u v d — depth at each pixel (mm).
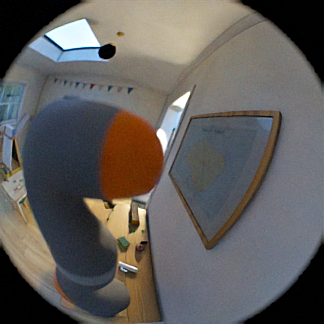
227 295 98
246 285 83
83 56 1078
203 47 616
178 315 126
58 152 70
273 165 176
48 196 74
